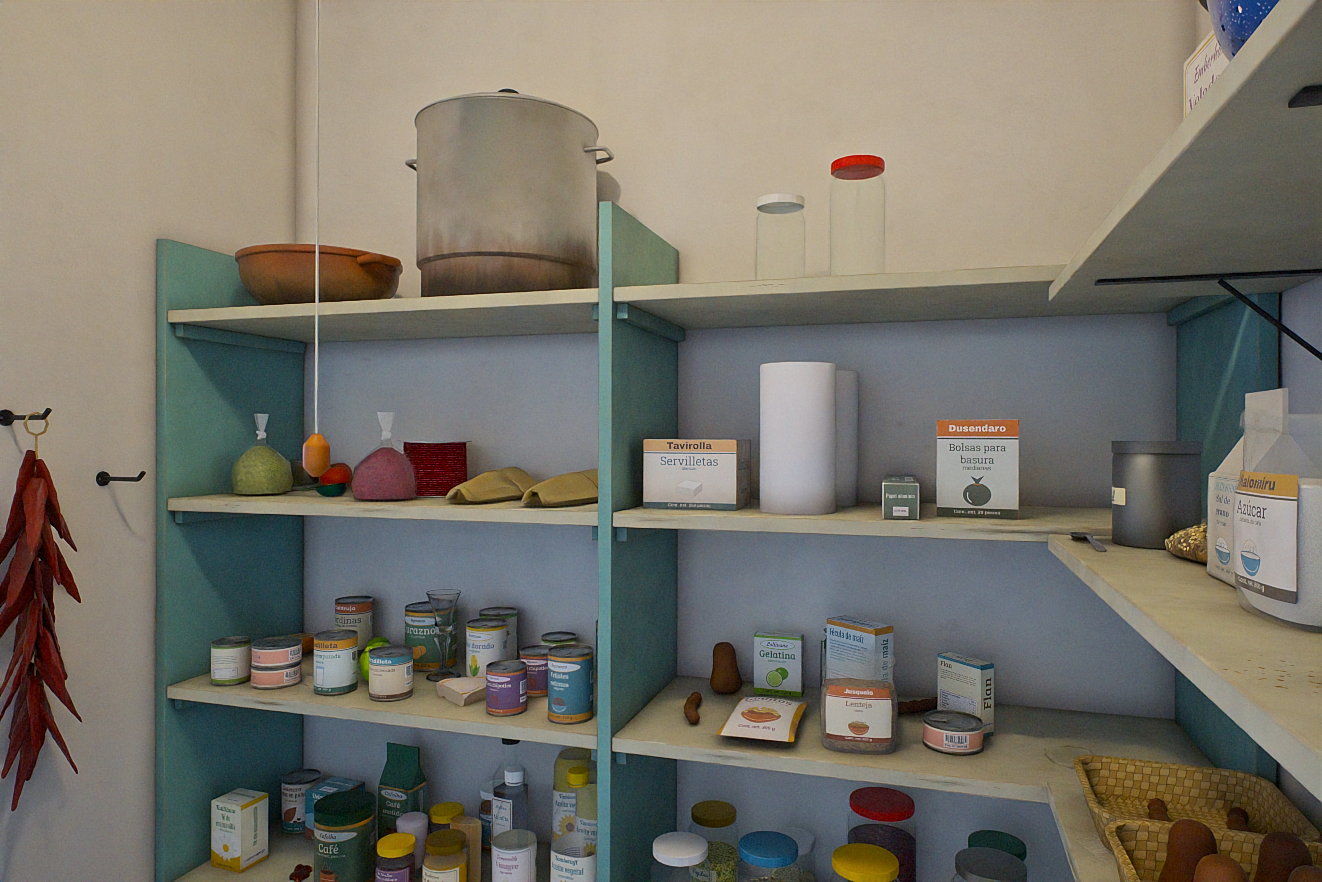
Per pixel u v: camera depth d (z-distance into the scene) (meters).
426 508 1.379
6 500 1.295
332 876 1.488
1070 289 1.005
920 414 1.493
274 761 1.794
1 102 1.286
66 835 1.387
